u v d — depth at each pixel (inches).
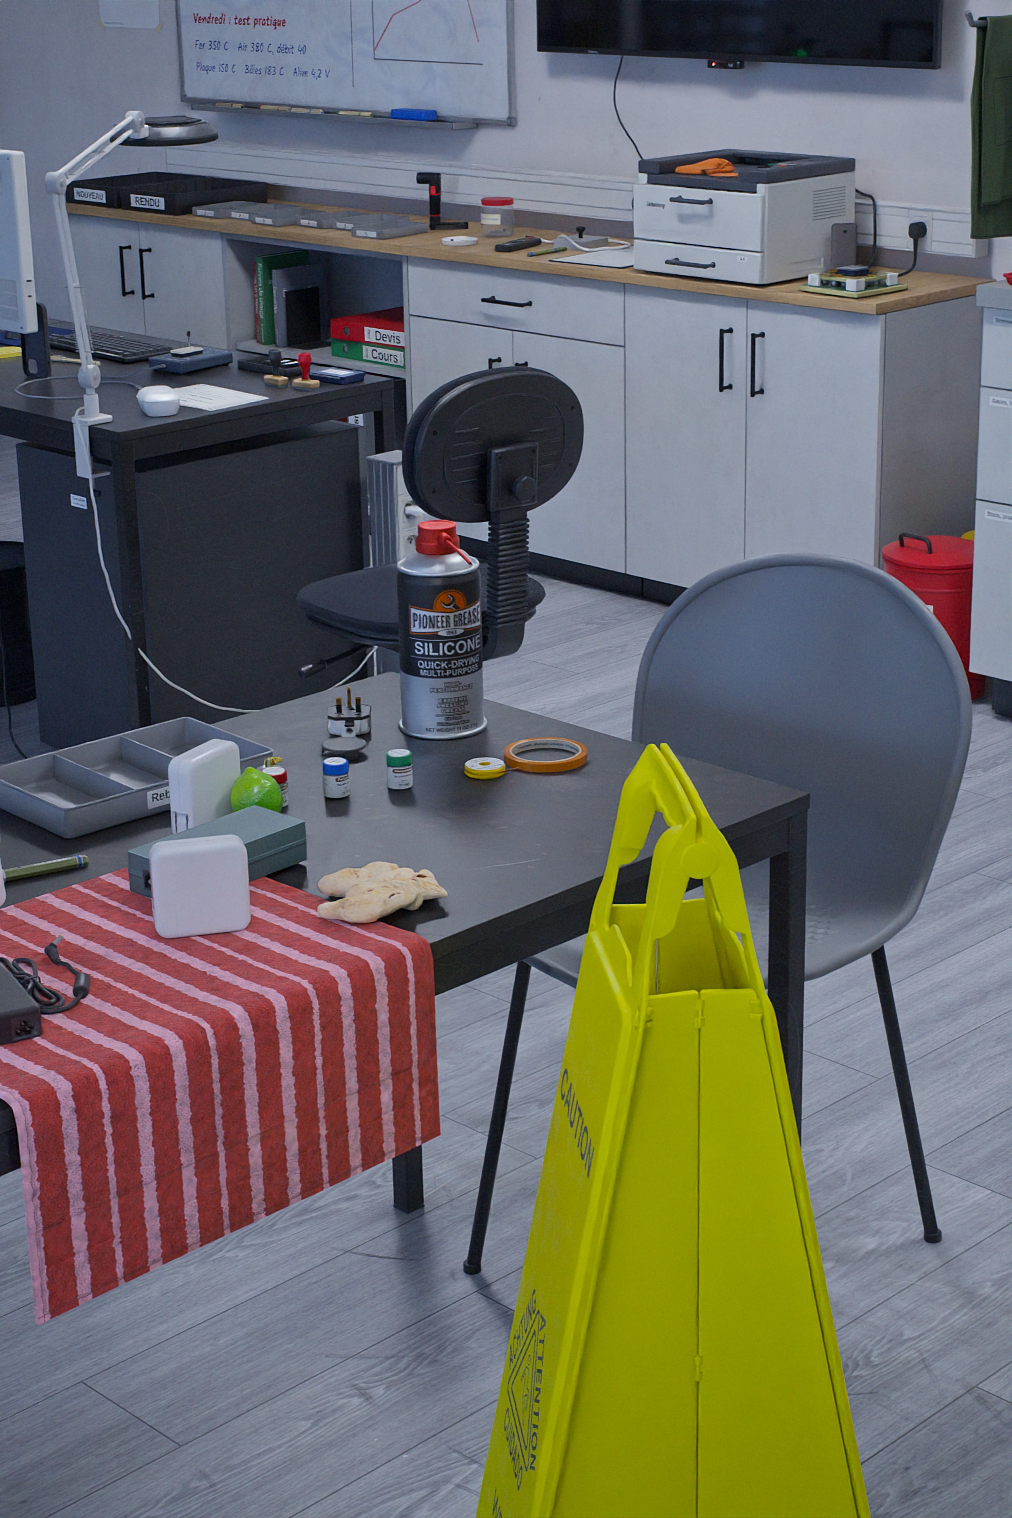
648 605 244.71
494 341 250.12
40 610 200.87
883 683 124.52
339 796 108.62
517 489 169.77
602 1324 86.38
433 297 254.79
